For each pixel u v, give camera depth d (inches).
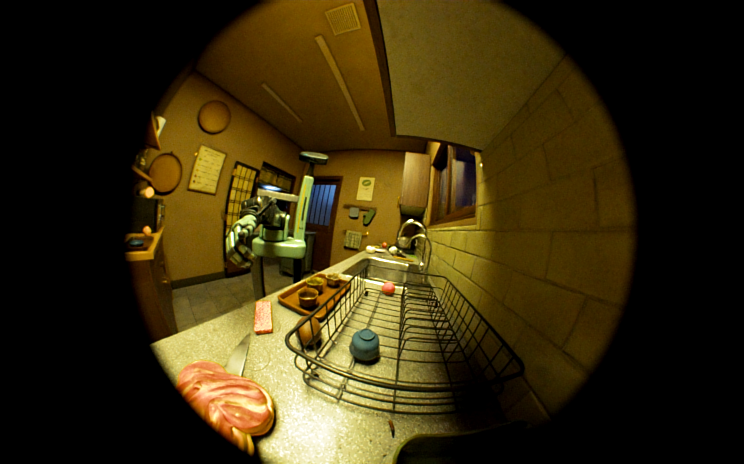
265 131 52.96
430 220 52.20
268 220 16.51
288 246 24.81
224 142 29.85
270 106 39.10
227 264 43.40
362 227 92.66
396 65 4.95
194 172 18.87
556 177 3.09
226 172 37.57
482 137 9.92
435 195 51.91
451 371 5.96
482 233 11.97
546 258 3.88
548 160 3.42
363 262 37.12
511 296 6.02
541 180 4.32
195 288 20.39
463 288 13.71
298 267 35.26
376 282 23.88
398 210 88.74
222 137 27.41
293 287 14.17
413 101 8.32
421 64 4.52
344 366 6.31
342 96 42.57
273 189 260.39
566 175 2.37
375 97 43.25
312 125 63.68
